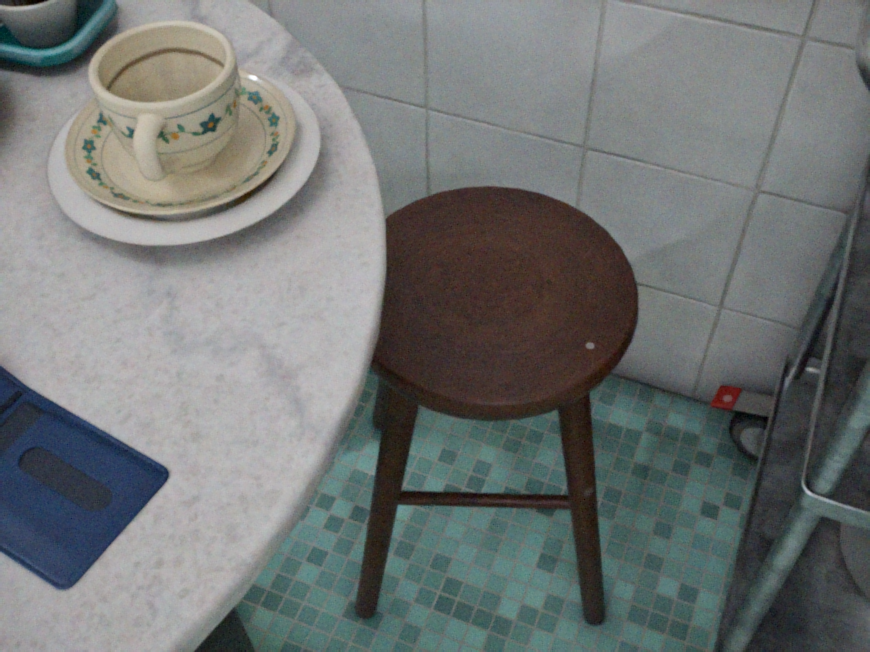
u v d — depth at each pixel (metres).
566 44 1.095
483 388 0.912
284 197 0.607
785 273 1.212
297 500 0.502
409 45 1.178
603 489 1.358
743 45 1.016
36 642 0.456
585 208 1.259
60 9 0.710
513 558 1.296
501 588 1.270
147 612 0.464
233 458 0.516
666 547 1.303
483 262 1.010
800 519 0.797
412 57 1.189
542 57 1.119
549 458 1.390
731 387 1.349
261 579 1.282
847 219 1.061
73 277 0.596
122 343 0.564
